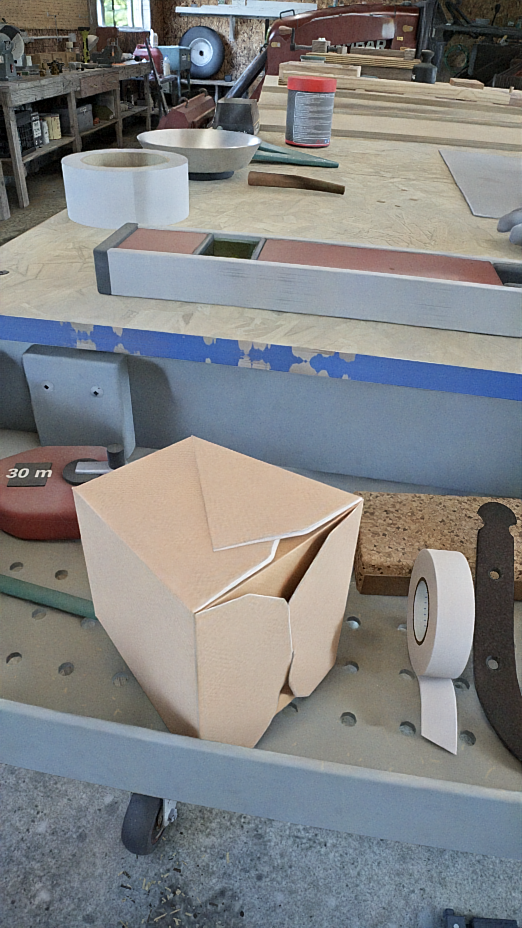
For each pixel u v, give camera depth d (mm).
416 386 343
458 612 260
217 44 9115
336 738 269
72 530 353
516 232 495
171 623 206
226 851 961
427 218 592
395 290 358
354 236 525
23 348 406
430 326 368
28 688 281
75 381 393
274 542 214
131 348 359
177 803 1020
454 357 339
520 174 818
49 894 894
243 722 241
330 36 4056
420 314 365
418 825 227
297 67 1431
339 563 241
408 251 399
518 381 330
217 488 249
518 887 929
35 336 364
